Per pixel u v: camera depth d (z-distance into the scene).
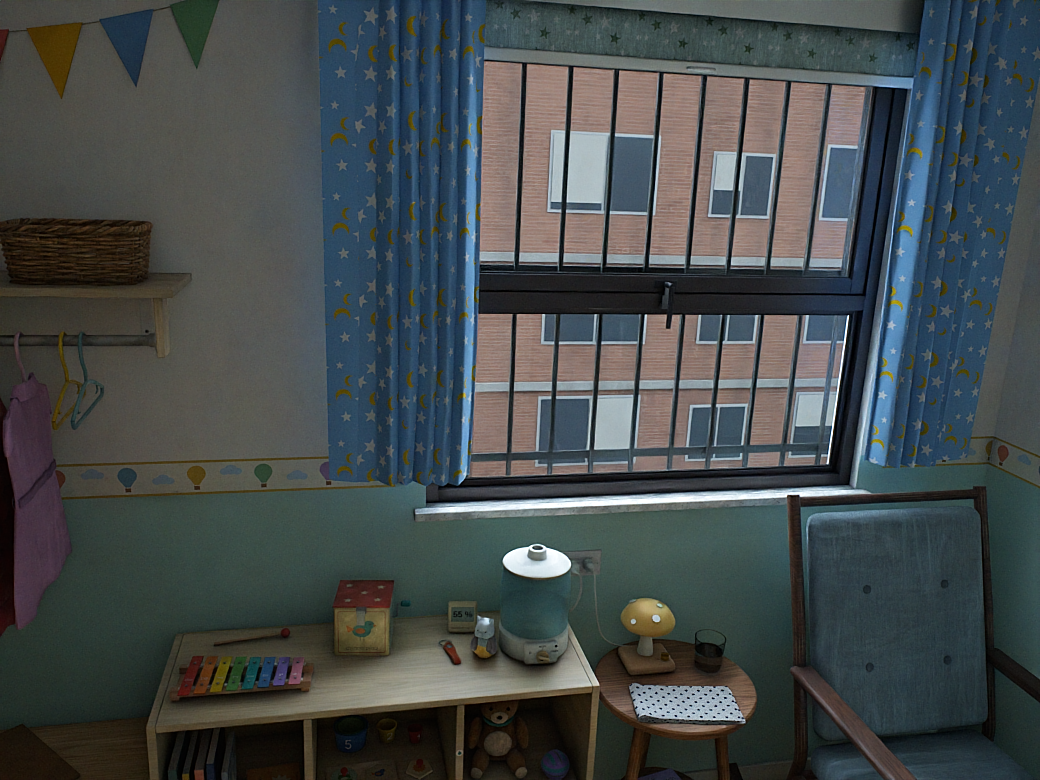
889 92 2.154
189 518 2.022
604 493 2.270
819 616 2.103
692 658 2.242
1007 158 2.079
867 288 2.277
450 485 2.194
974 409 2.256
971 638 2.176
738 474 2.364
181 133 1.807
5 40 1.690
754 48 1.963
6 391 1.865
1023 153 2.092
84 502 1.962
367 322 1.859
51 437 1.910
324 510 2.087
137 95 1.771
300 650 2.023
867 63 2.029
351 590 2.048
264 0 1.775
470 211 1.819
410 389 1.873
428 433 1.910
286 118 1.842
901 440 2.174
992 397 2.415
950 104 2.002
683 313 2.211
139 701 2.114
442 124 1.766
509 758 2.087
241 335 1.939
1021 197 2.269
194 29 1.755
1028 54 2.026
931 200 2.022
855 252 2.250
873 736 1.863
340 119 1.740
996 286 2.171
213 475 2.008
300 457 2.040
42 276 1.638
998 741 2.449
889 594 2.131
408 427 1.896
